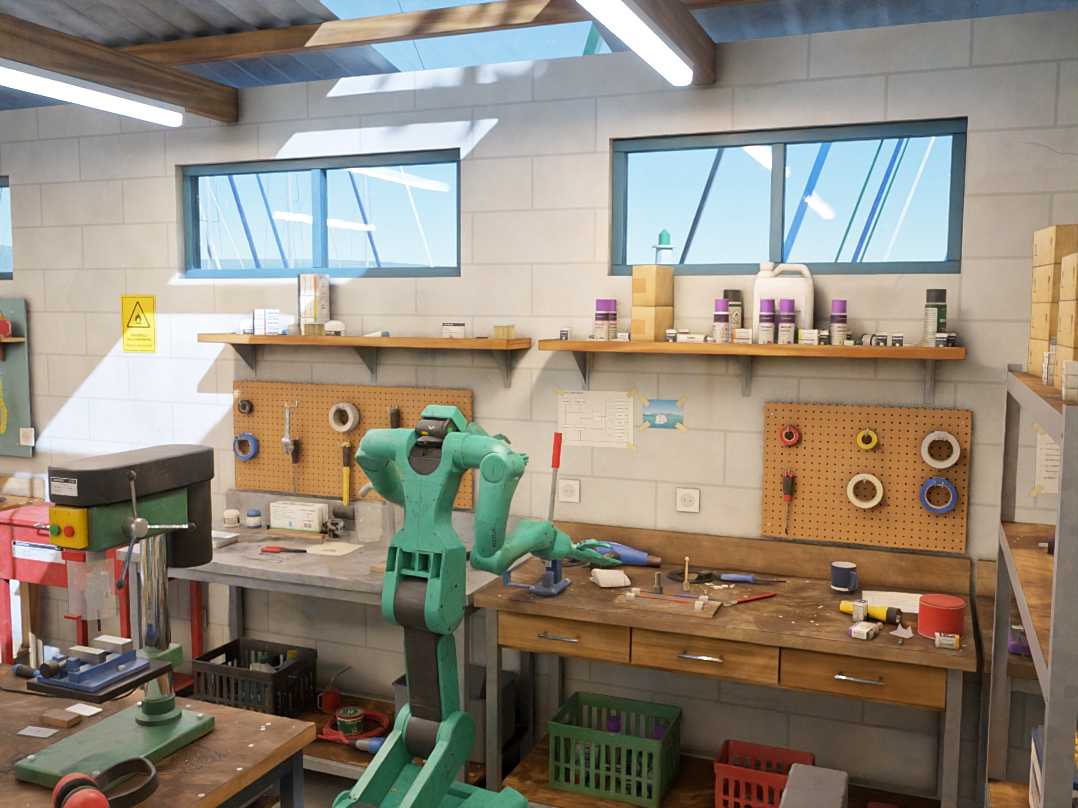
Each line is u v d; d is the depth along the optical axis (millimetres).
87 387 4590
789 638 2815
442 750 2805
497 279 3767
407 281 3913
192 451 2198
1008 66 3059
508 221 3729
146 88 3661
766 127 3347
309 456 4132
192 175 4320
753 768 3307
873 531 3308
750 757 3308
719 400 3487
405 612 2788
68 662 1970
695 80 3345
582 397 3678
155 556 2171
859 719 3400
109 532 1997
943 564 3238
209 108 3979
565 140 3617
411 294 3911
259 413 4210
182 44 3904
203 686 3869
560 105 3613
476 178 3763
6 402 4747
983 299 3142
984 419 3171
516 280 3738
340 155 4009
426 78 3806
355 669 4164
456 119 3773
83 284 4546
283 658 4063
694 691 3613
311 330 3880
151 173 4343
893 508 3278
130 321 4456
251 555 3673
